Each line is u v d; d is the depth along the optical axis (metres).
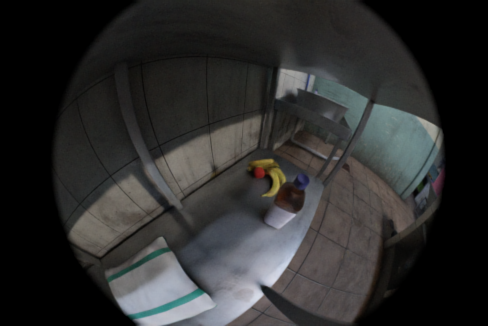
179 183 0.418
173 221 0.362
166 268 0.166
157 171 0.262
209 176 0.559
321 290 0.244
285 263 0.284
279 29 0.076
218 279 0.228
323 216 0.640
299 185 0.239
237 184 0.550
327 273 0.325
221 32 0.095
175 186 0.406
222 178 0.569
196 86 0.280
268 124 0.659
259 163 0.565
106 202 0.150
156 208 0.356
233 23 0.069
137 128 0.169
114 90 0.095
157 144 0.275
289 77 0.663
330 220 0.609
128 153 0.201
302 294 0.255
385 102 0.130
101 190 0.132
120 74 0.073
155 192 0.331
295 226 0.401
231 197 0.492
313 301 0.197
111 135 0.138
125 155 0.194
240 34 0.106
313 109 0.602
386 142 0.782
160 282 0.116
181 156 0.372
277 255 0.311
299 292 0.270
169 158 0.333
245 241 0.350
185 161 0.397
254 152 0.758
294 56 0.190
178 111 0.282
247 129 0.616
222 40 0.132
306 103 0.623
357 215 0.604
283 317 0.148
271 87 0.520
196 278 0.214
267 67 0.454
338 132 0.498
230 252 0.313
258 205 0.473
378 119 0.779
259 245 0.341
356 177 0.967
